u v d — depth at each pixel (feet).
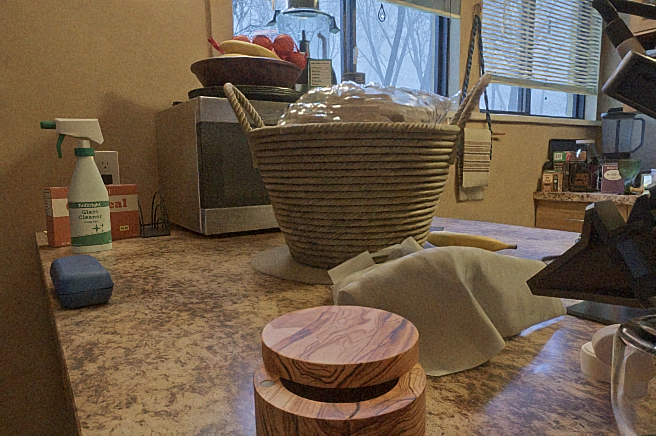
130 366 1.307
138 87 4.383
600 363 1.178
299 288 2.081
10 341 4.000
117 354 1.392
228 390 1.156
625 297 0.827
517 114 8.038
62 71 4.033
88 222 3.038
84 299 1.844
